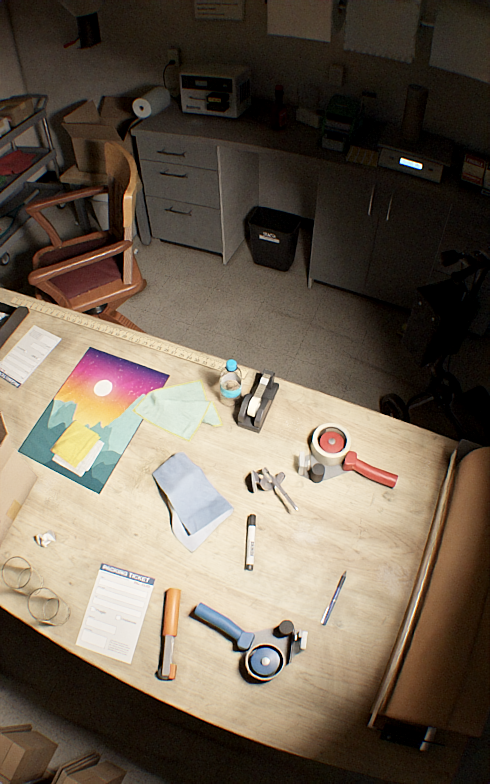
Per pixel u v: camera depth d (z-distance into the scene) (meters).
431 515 1.175
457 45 1.494
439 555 0.969
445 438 1.295
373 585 1.084
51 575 1.095
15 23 2.438
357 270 2.589
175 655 0.999
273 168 2.886
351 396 2.456
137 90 2.728
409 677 0.798
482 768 1.441
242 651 1.004
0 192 2.800
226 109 2.263
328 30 1.693
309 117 2.274
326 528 1.166
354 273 2.615
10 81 2.766
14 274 3.030
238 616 1.051
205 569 1.114
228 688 0.958
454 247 2.196
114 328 1.516
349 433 1.309
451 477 1.132
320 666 0.983
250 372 1.421
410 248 2.323
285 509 1.195
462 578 0.858
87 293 2.176
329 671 0.975
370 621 1.036
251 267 2.980
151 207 2.806
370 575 1.097
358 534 1.155
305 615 1.050
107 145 2.060
